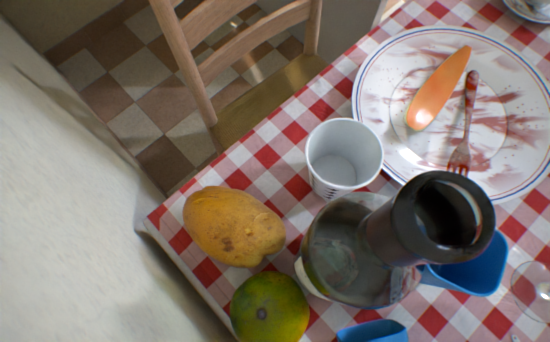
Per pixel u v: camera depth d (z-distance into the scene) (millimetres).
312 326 353
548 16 465
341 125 348
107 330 176
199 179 407
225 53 651
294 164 412
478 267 303
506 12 480
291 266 373
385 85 431
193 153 1245
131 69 1367
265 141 422
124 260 284
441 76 429
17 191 210
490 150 408
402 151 403
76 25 1317
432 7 485
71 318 157
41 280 160
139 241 376
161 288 312
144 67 1369
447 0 489
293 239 383
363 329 349
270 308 299
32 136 330
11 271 146
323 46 1286
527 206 391
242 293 315
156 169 1227
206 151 1246
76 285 184
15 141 277
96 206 335
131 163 1007
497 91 432
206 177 408
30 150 292
